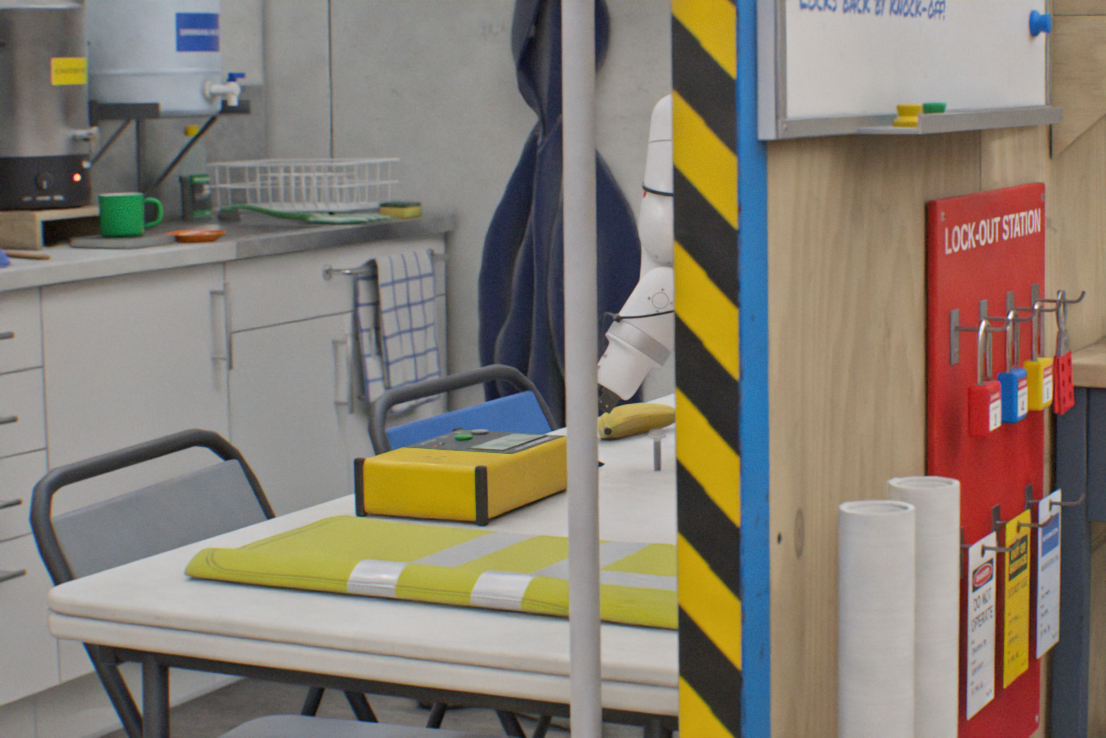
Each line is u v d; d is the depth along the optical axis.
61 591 2.060
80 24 4.293
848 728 1.589
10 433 3.810
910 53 1.785
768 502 1.577
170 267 4.168
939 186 1.908
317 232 4.616
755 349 1.546
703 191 1.523
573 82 1.649
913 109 1.692
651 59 4.927
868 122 1.689
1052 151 2.222
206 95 4.610
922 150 1.864
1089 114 2.204
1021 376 1.984
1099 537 2.471
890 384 1.809
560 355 4.917
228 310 4.319
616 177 4.987
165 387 4.212
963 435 1.956
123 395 4.096
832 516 1.697
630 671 1.808
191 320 4.281
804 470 1.641
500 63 5.074
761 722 1.579
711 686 1.557
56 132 4.253
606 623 1.940
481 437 2.556
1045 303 2.230
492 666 1.860
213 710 4.335
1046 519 2.132
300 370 4.629
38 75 4.224
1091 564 2.443
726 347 1.527
